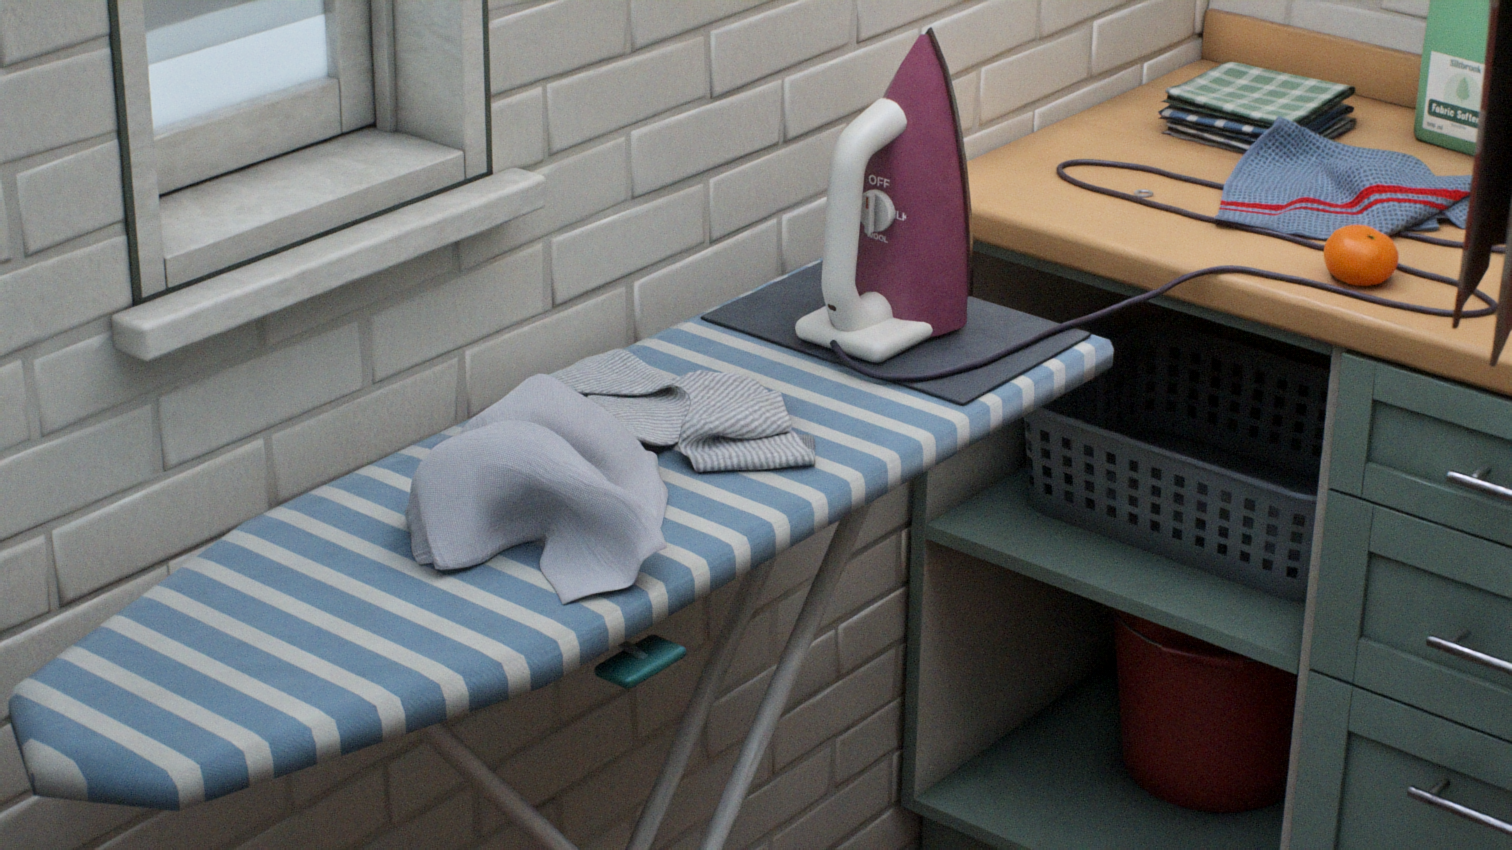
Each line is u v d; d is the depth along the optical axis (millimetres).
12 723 2007
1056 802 3253
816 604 2577
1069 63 3142
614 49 2518
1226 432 3285
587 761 2779
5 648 2145
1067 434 3062
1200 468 2963
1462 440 2639
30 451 2114
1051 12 3081
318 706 1992
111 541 2200
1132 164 3005
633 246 2616
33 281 2072
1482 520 2644
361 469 2342
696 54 2614
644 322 2659
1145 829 3206
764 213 2765
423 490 2174
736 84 2671
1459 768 2749
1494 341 692
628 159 2580
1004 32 3018
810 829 3152
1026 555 3045
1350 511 2732
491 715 2639
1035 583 3344
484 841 2686
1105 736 3388
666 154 2617
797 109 2759
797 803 3114
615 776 2827
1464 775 2758
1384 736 2792
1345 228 2724
